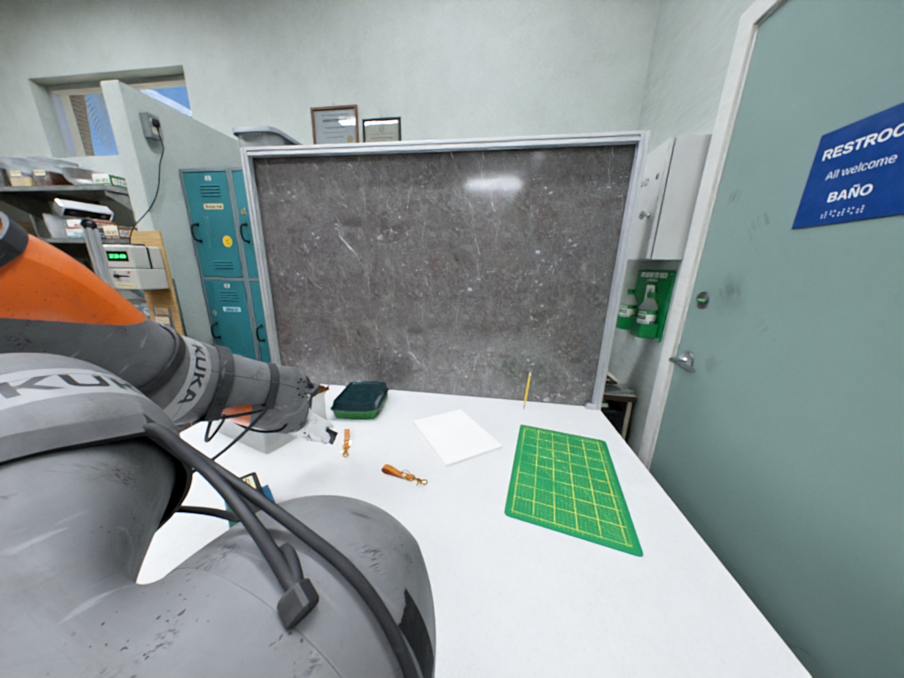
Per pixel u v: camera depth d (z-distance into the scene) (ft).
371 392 3.983
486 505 2.392
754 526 2.468
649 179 3.712
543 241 3.692
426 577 0.614
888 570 1.671
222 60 5.930
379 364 4.492
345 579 0.460
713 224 3.137
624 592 1.775
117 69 6.346
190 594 0.407
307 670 0.363
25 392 0.561
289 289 4.398
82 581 0.400
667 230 3.548
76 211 2.287
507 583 1.807
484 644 1.516
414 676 0.421
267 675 0.346
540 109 5.214
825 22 2.188
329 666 0.376
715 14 3.345
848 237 1.946
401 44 5.329
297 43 5.617
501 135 5.417
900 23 1.778
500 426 3.587
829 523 1.953
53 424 0.534
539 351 4.060
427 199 3.774
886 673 1.663
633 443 4.498
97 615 0.372
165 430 0.586
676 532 2.190
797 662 1.487
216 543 0.511
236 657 0.350
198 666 0.338
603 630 1.587
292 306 4.464
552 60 5.010
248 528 0.460
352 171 3.827
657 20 4.637
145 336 1.136
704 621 1.643
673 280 3.730
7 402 0.535
